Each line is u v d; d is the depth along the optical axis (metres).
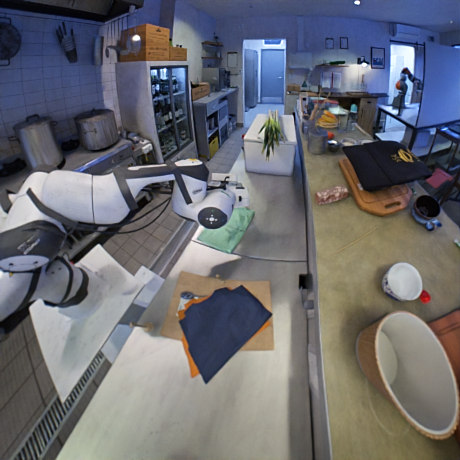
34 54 0.336
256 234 0.399
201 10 2.559
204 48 2.797
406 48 3.406
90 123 0.649
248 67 4.650
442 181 0.489
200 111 1.910
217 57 2.958
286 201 0.584
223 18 3.162
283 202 0.579
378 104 2.705
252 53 4.594
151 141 1.217
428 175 0.229
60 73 0.611
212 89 2.562
